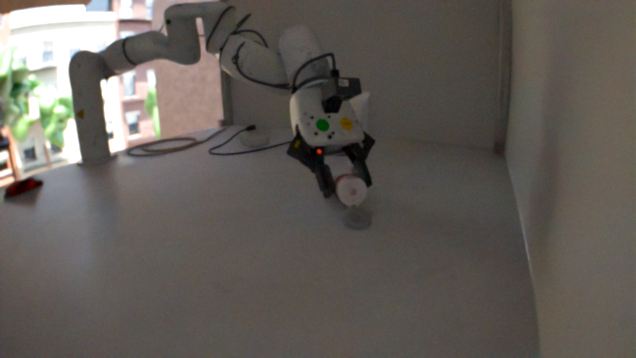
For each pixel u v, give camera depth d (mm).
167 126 7432
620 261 89
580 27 161
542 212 255
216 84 6047
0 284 174
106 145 683
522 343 170
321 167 410
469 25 710
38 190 456
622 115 105
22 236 280
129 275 251
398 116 881
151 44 661
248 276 267
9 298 163
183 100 6784
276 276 269
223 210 409
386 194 466
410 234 343
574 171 178
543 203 257
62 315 176
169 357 167
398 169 593
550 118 263
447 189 481
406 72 833
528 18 391
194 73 6338
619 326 72
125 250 293
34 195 428
